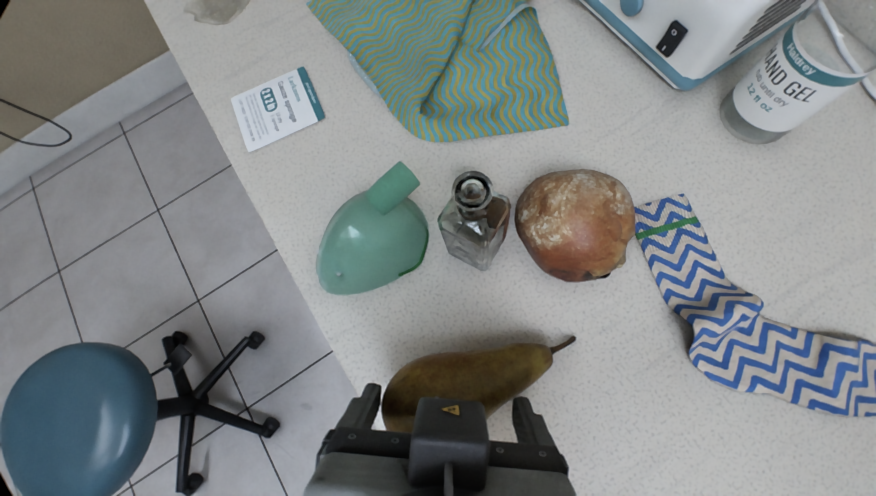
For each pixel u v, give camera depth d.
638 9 0.346
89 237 1.427
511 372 0.270
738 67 0.379
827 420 0.287
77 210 1.466
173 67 1.522
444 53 0.388
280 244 0.366
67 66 1.322
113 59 1.390
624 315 0.322
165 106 1.573
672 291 0.322
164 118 1.556
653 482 0.286
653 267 0.329
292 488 1.130
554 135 0.374
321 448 0.182
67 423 0.759
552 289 0.333
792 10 0.340
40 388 0.785
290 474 1.141
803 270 0.320
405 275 0.347
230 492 1.140
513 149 0.374
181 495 1.149
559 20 0.413
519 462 0.170
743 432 0.290
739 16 0.286
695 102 0.372
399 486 0.146
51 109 1.400
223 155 1.480
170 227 1.411
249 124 0.404
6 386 1.290
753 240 0.330
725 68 0.380
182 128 1.534
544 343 0.321
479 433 0.152
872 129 0.350
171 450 1.188
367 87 0.409
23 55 1.214
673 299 0.319
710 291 0.316
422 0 0.412
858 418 0.286
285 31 0.441
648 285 0.327
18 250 1.438
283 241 0.366
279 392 1.211
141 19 1.340
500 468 0.163
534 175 0.364
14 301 1.379
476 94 0.393
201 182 1.454
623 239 0.298
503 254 0.345
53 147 1.500
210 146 1.498
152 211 1.436
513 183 0.364
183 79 1.583
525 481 0.156
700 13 0.304
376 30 0.423
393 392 0.258
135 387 0.794
